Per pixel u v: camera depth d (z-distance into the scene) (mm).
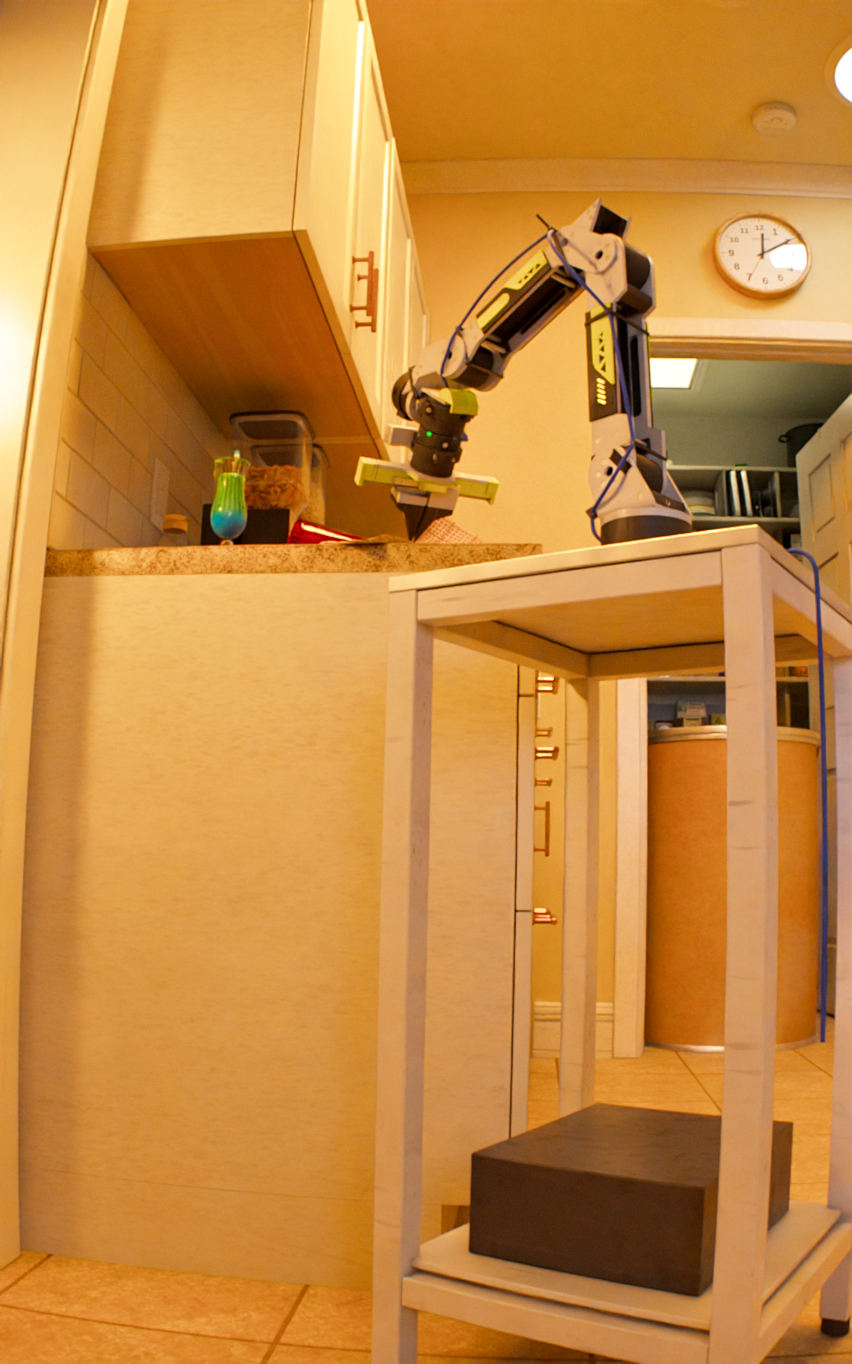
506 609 987
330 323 1741
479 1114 1243
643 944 2932
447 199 3315
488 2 2551
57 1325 1045
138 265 1547
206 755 1346
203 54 1531
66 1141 1281
